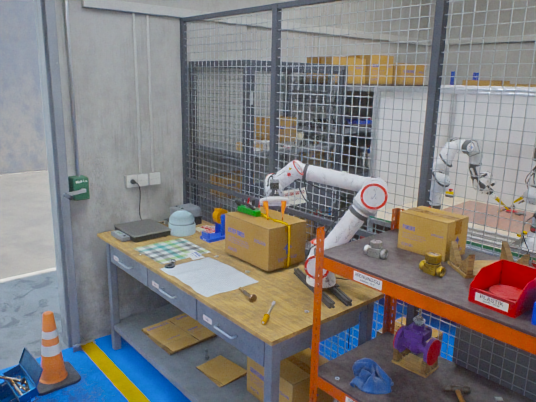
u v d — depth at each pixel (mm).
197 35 3685
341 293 2387
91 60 3212
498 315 1481
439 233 1908
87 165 3327
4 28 9034
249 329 2088
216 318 2365
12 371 2875
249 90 3215
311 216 2804
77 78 3176
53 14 2934
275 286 2514
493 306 1508
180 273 2639
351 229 2208
